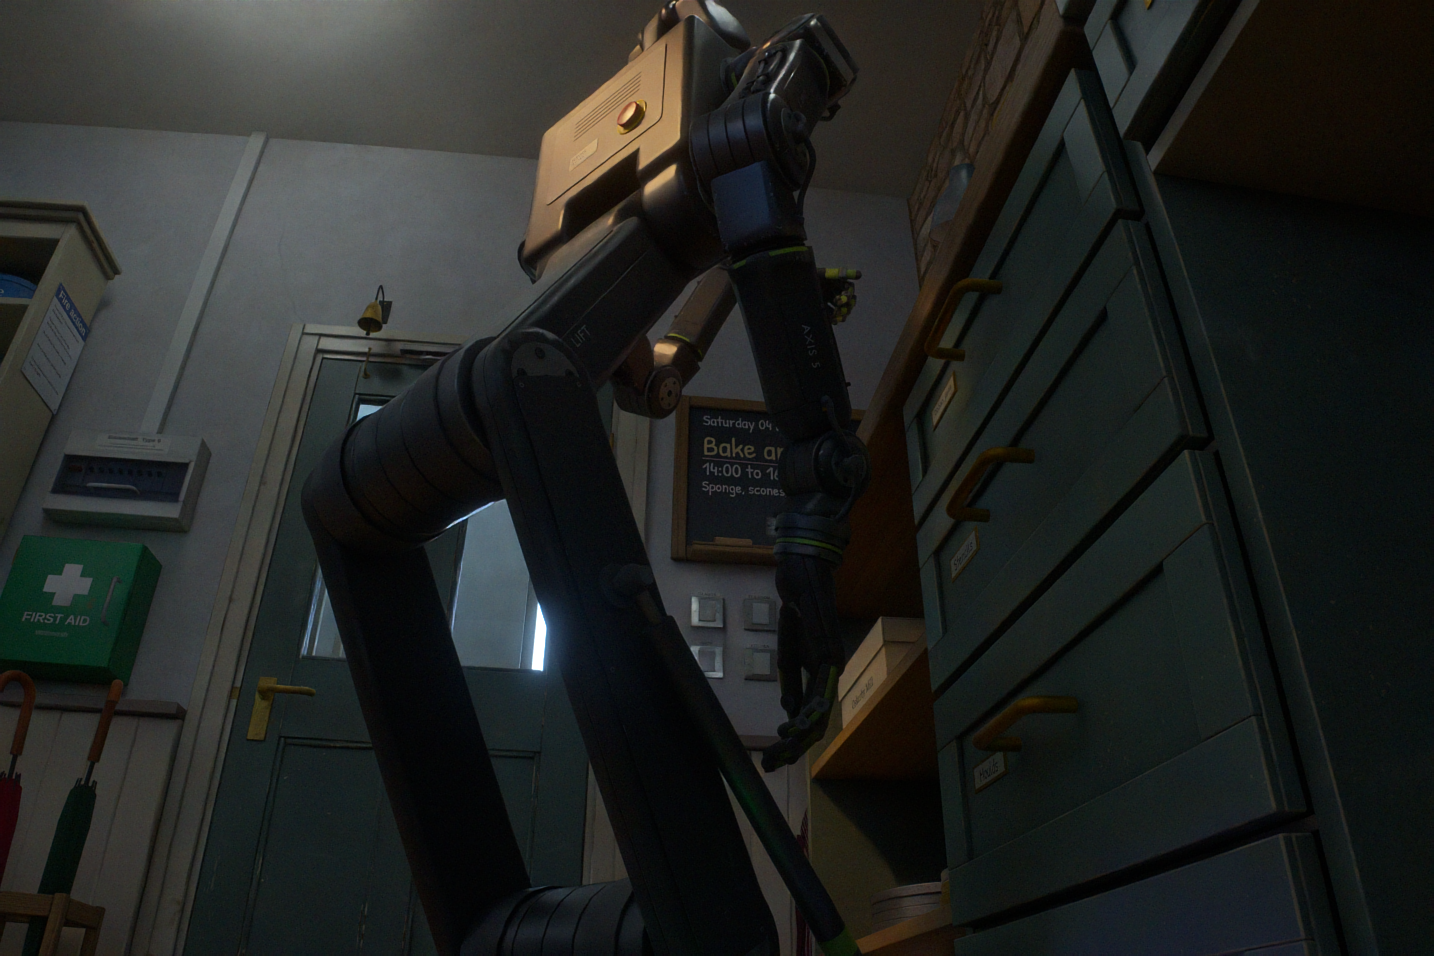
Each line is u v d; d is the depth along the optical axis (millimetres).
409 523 809
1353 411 522
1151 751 535
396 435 764
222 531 2566
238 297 2952
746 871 714
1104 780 583
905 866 1384
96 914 1933
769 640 2634
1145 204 606
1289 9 498
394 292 3041
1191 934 470
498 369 708
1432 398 538
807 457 855
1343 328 555
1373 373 540
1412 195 608
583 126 1223
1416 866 394
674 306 3164
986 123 2826
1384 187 603
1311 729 427
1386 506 492
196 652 2395
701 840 692
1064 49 686
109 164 3153
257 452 2676
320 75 3092
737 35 1326
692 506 2793
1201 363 536
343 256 3086
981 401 819
